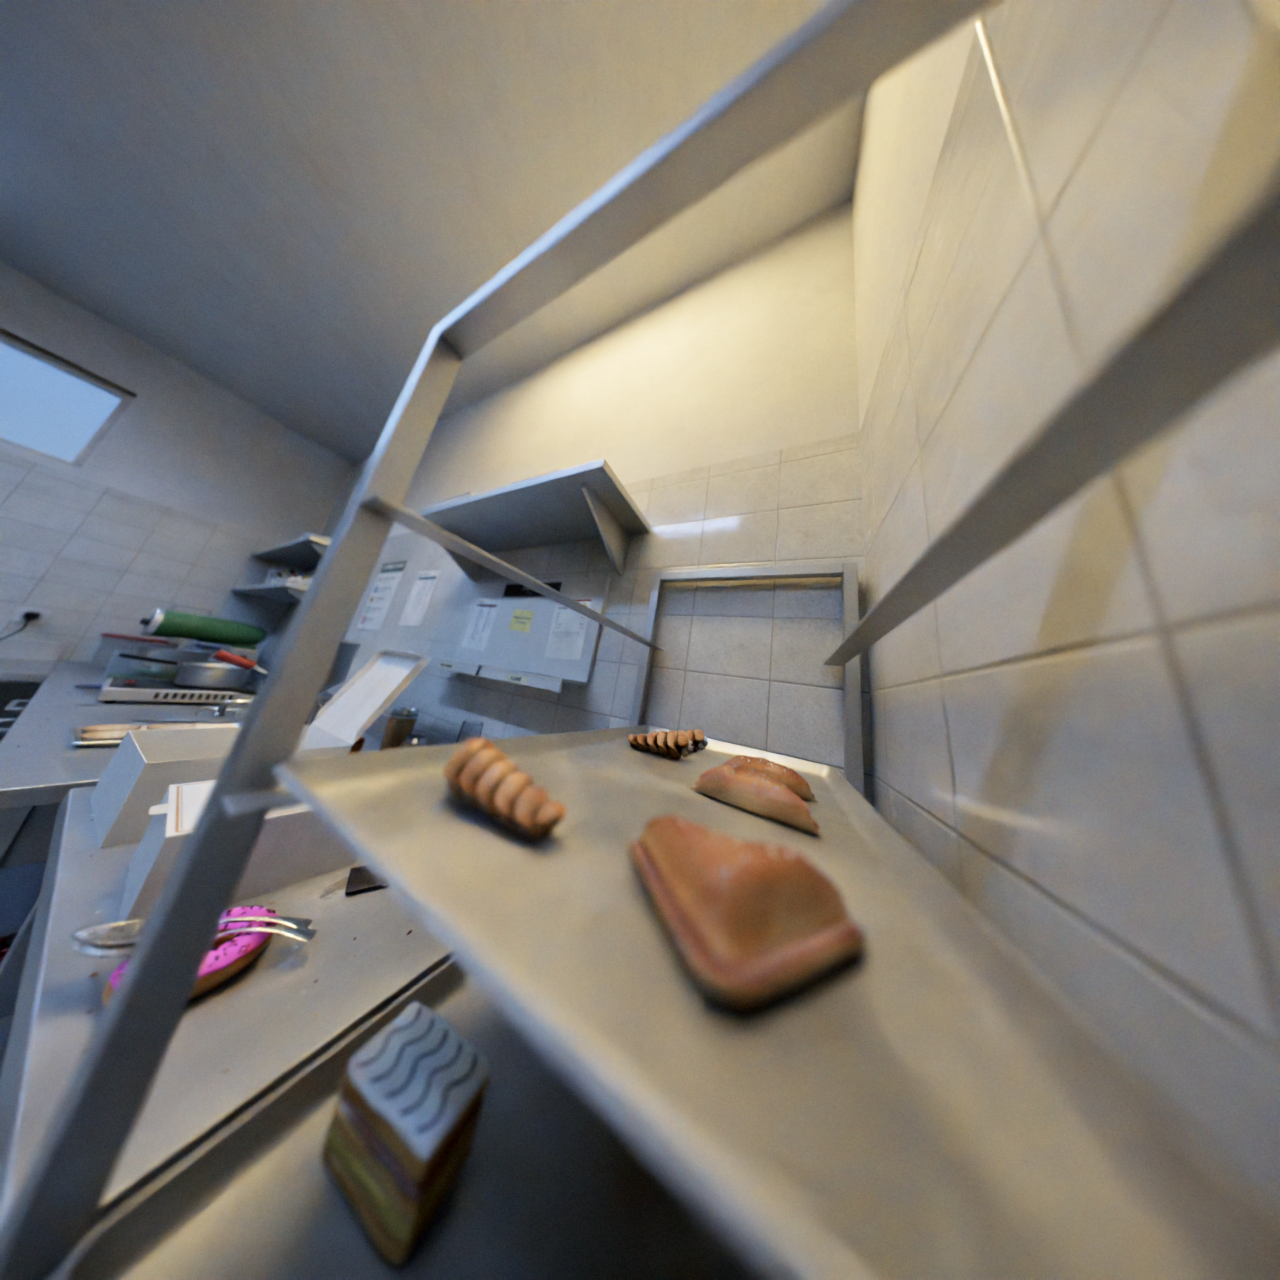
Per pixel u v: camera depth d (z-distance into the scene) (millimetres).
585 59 788
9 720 1026
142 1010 155
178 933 164
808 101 143
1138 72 144
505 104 869
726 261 1107
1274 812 97
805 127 150
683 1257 165
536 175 985
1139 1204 67
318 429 2363
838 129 826
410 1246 154
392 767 232
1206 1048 110
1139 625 135
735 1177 51
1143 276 139
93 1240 136
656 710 714
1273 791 97
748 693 632
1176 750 121
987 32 266
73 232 1343
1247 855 102
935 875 174
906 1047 95
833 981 115
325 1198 165
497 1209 170
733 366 941
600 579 900
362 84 874
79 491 1693
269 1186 166
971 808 246
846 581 581
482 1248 158
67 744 739
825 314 840
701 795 310
